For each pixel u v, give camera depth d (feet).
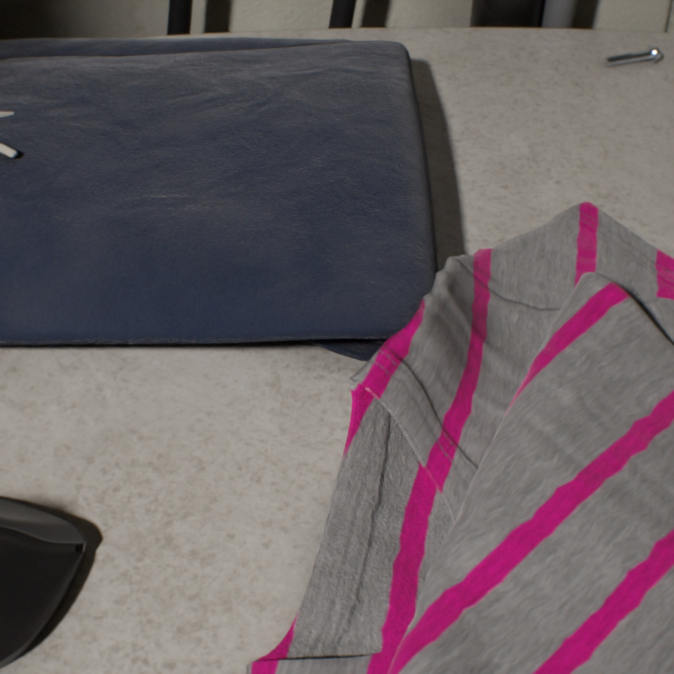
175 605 1.214
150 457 1.371
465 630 1.120
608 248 1.669
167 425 1.410
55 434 1.395
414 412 1.338
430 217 1.560
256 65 1.874
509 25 2.316
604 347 1.400
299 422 1.419
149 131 1.690
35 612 1.150
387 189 1.561
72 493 1.326
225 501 1.324
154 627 1.192
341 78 1.794
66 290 1.444
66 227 1.506
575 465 1.270
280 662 1.135
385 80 1.794
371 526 1.276
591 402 1.344
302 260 1.458
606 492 1.245
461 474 1.337
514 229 1.722
